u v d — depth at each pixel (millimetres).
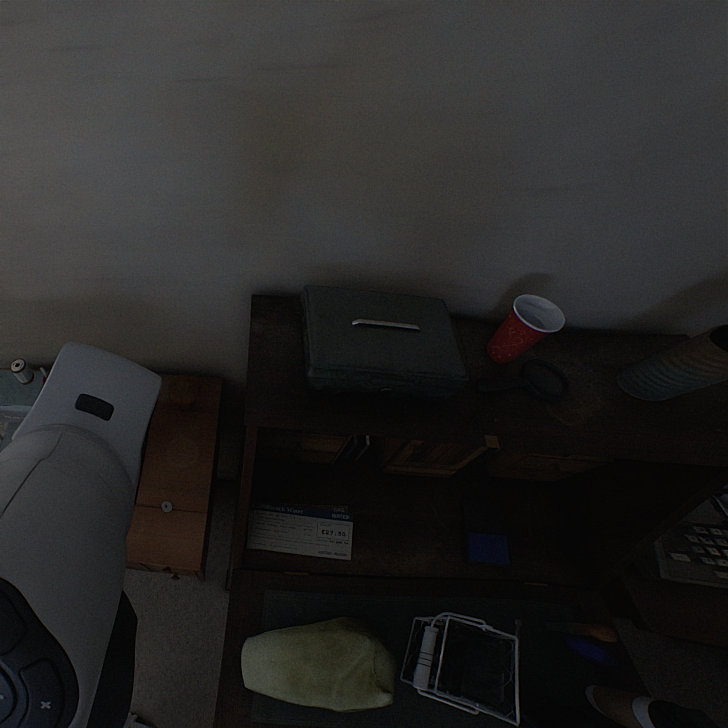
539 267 522
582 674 604
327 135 421
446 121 382
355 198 494
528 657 621
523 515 736
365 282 636
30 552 115
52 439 200
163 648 1365
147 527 809
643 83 351
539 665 614
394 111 382
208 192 530
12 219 603
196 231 601
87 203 568
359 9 319
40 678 99
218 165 487
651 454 494
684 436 503
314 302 565
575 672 606
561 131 380
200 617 1406
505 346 549
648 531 583
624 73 345
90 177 523
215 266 665
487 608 666
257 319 663
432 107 373
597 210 443
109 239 634
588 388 551
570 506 715
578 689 595
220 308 762
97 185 536
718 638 638
